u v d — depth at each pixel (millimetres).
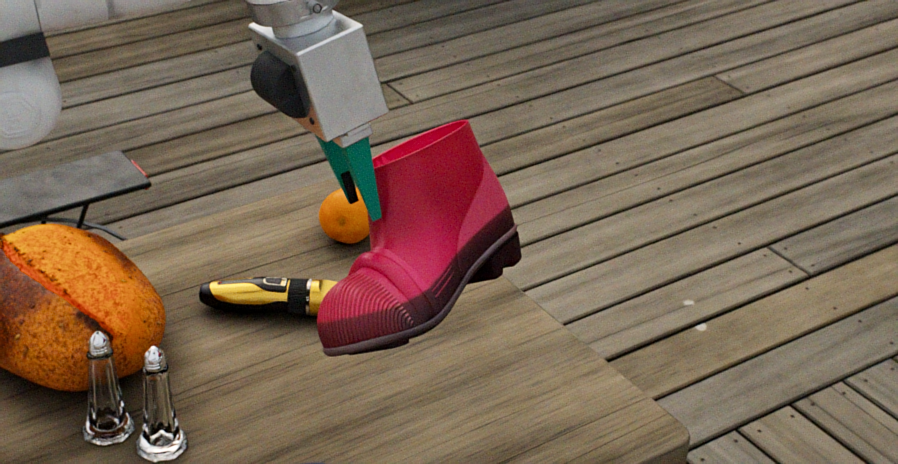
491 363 1469
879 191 3480
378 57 4042
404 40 4138
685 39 4201
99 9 1057
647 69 4025
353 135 1164
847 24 4323
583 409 1411
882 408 2783
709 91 3916
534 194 3418
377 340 1152
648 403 1423
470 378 1447
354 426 1378
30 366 1362
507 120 3737
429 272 1215
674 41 4187
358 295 1160
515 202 3383
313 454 1342
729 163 3576
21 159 3478
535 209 3357
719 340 2942
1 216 2217
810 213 3382
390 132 3657
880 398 2800
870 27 4306
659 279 3123
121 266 1428
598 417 1402
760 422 2724
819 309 3049
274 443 1354
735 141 3675
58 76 3861
